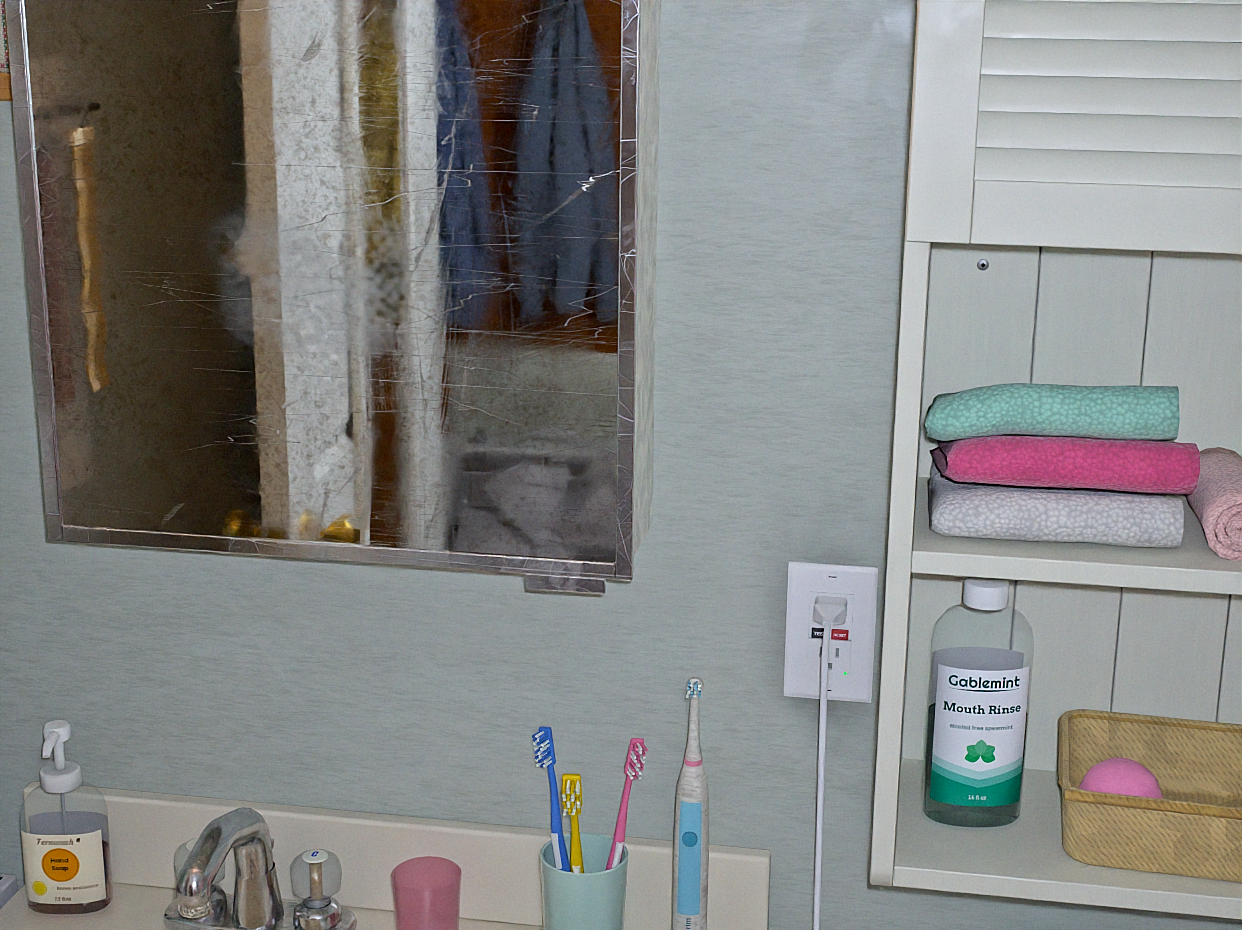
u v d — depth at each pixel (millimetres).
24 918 1539
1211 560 1198
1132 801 1248
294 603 1512
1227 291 1307
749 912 1495
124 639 1550
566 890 1428
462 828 1524
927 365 1360
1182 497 1337
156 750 1574
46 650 1566
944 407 1205
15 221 1464
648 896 1507
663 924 1512
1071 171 1110
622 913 1456
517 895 1529
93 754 1586
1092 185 1106
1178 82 1092
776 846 1495
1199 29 1074
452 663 1502
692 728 1395
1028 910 1471
